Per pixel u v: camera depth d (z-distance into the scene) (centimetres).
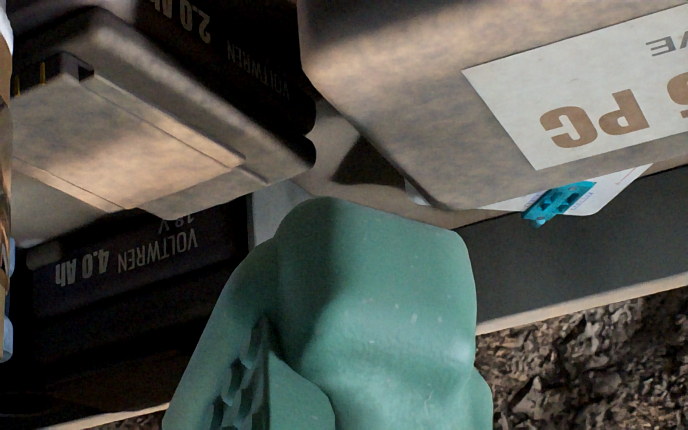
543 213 51.7
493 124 36.6
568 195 50.3
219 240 51.8
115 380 55.2
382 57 32.7
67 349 54.8
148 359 53.1
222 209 52.3
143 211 54.7
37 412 62.0
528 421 66.8
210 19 40.8
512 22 31.7
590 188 49.9
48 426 66.3
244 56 41.7
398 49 32.5
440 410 9.3
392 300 9.0
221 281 51.3
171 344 52.4
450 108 35.5
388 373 9.1
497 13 31.5
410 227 9.6
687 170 54.6
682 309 64.5
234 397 9.2
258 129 41.8
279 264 9.5
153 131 38.9
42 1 37.3
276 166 43.9
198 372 10.0
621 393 64.2
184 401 10.2
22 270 59.5
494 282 57.0
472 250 58.1
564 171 39.8
